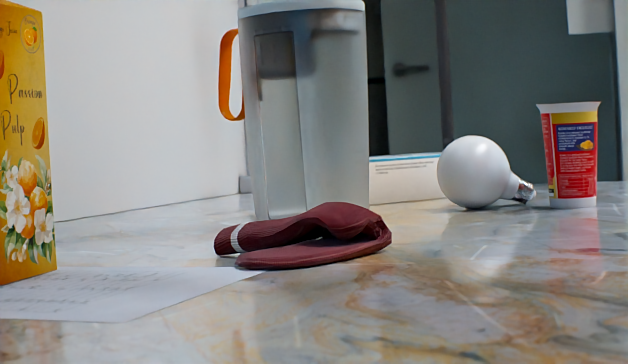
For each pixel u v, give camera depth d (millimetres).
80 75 1315
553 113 1061
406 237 887
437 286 613
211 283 676
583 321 479
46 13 1256
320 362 431
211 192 1589
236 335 499
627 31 2617
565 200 1066
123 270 765
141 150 1431
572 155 1057
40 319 566
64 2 1287
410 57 4074
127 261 823
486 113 4008
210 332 510
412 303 560
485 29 3986
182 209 1372
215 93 1605
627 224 881
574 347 426
